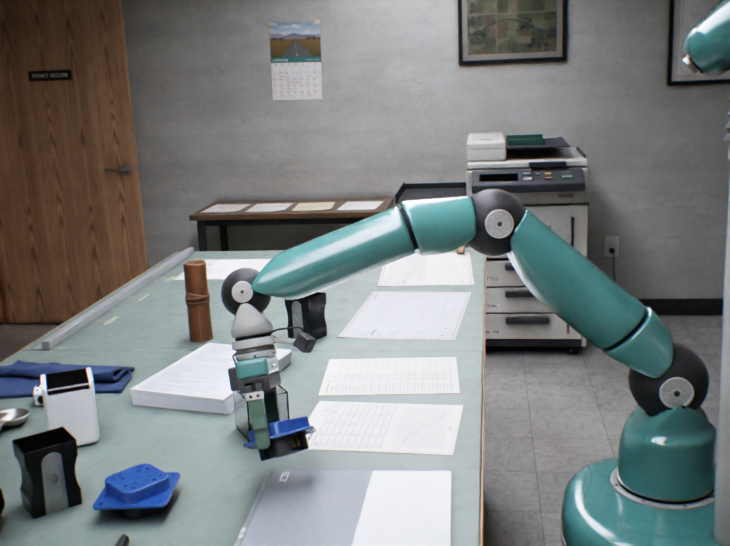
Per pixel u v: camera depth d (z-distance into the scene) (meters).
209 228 5.499
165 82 5.328
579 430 3.698
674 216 5.098
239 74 5.256
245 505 1.326
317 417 1.640
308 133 5.279
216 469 1.449
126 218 5.377
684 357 1.379
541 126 5.086
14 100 5.304
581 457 3.452
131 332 2.228
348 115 5.223
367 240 1.343
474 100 5.104
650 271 5.187
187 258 3.065
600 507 1.399
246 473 1.430
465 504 1.300
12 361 2.044
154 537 1.248
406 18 5.053
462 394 1.723
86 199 5.384
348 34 5.117
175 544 1.227
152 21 5.256
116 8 5.095
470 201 1.357
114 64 5.171
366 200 5.202
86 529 1.278
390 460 1.453
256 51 5.212
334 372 1.873
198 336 2.118
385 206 4.960
